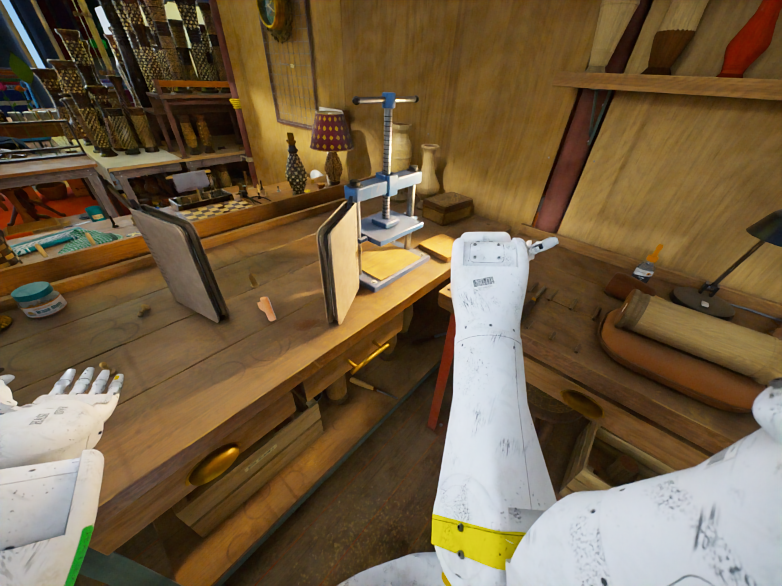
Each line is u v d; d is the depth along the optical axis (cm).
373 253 94.9
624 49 82.0
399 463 122.4
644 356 62.6
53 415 28.8
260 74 192.8
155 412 51.4
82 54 232.0
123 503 43.0
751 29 61.1
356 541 101.5
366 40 132.8
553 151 103.9
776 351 54.8
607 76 72.2
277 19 150.5
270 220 110.2
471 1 100.8
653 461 115.5
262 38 176.9
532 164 110.1
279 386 57.5
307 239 105.8
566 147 100.0
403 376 136.2
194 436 48.4
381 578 70.7
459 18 105.3
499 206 125.4
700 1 63.7
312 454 106.9
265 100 201.4
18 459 24.9
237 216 111.6
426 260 95.9
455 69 113.5
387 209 82.0
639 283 83.6
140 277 82.9
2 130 277.5
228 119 279.2
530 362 80.1
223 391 55.3
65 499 22.7
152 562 94.9
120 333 65.7
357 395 127.1
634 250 100.8
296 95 178.8
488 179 123.5
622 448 121.6
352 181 69.1
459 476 27.5
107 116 220.0
